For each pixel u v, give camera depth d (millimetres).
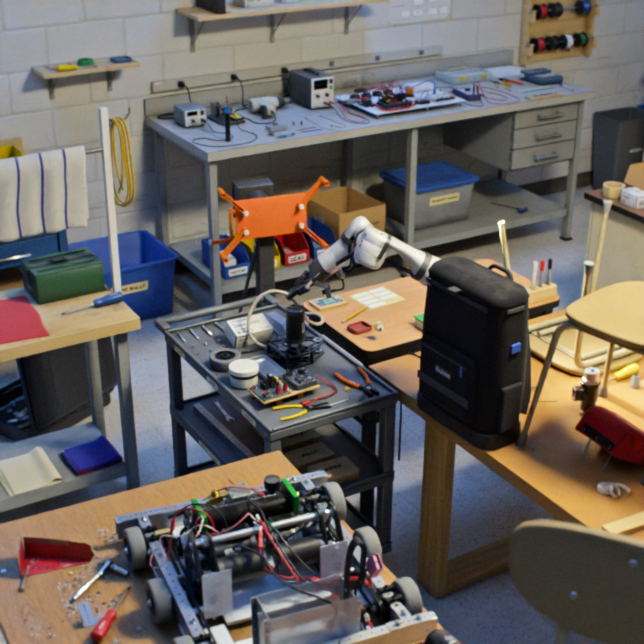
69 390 4556
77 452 4115
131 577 2664
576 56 7087
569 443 3213
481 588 3782
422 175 6294
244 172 6158
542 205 6618
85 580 2651
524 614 3662
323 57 6136
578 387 3353
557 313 3999
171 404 3945
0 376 5101
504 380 3085
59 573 2672
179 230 6086
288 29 5958
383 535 3686
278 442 3297
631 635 1525
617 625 1531
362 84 6306
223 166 6076
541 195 7377
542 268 4004
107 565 2672
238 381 3481
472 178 6258
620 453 3024
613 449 3037
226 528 2563
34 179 3647
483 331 3038
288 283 6068
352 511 3889
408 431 4701
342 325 3854
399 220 6323
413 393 3472
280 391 3398
